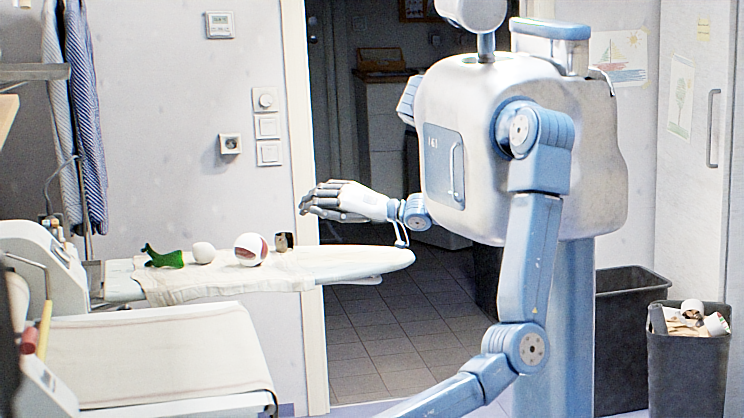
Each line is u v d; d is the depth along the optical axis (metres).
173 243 4.224
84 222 3.403
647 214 4.901
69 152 3.547
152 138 4.098
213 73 4.112
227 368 2.551
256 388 2.441
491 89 2.719
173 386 2.454
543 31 2.868
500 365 2.568
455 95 2.770
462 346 5.353
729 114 4.226
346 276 3.387
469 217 2.821
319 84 7.368
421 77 3.022
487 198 2.780
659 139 4.771
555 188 2.659
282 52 4.178
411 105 3.001
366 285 6.144
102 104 4.008
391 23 7.317
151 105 4.066
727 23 4.132
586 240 3.004
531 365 2.611
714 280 4.433
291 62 4.187
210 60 4.096
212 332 2.757
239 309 2.892
